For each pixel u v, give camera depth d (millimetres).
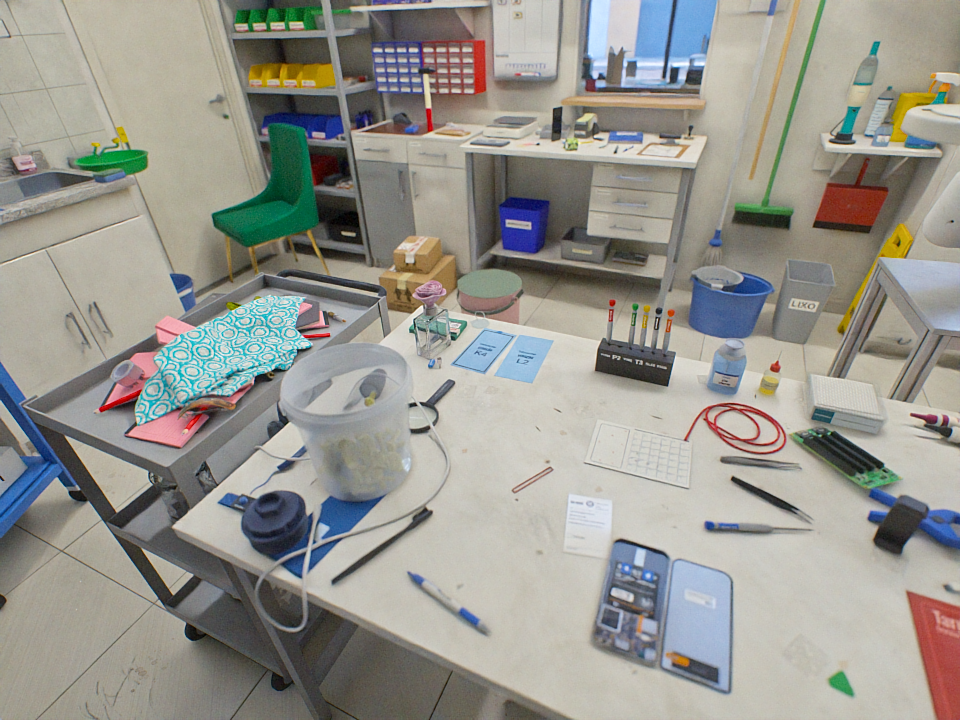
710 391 991
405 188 3017
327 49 3184
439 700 1281
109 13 2485
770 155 2507
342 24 3058
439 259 3024
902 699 548
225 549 732
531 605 648
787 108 2381
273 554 720
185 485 841
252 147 3299
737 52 2349
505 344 1152
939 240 1212
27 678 1356
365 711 1265
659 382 1009
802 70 2234
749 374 1031
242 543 739
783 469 821
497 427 926
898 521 682
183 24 2814
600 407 962
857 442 865
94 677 1352
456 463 856
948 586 646
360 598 664
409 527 741
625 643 600
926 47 2085
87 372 1041
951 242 1198
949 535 685
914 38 2086
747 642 602
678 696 558
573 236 3098
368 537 741
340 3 2996
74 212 1987
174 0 2744
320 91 2915
